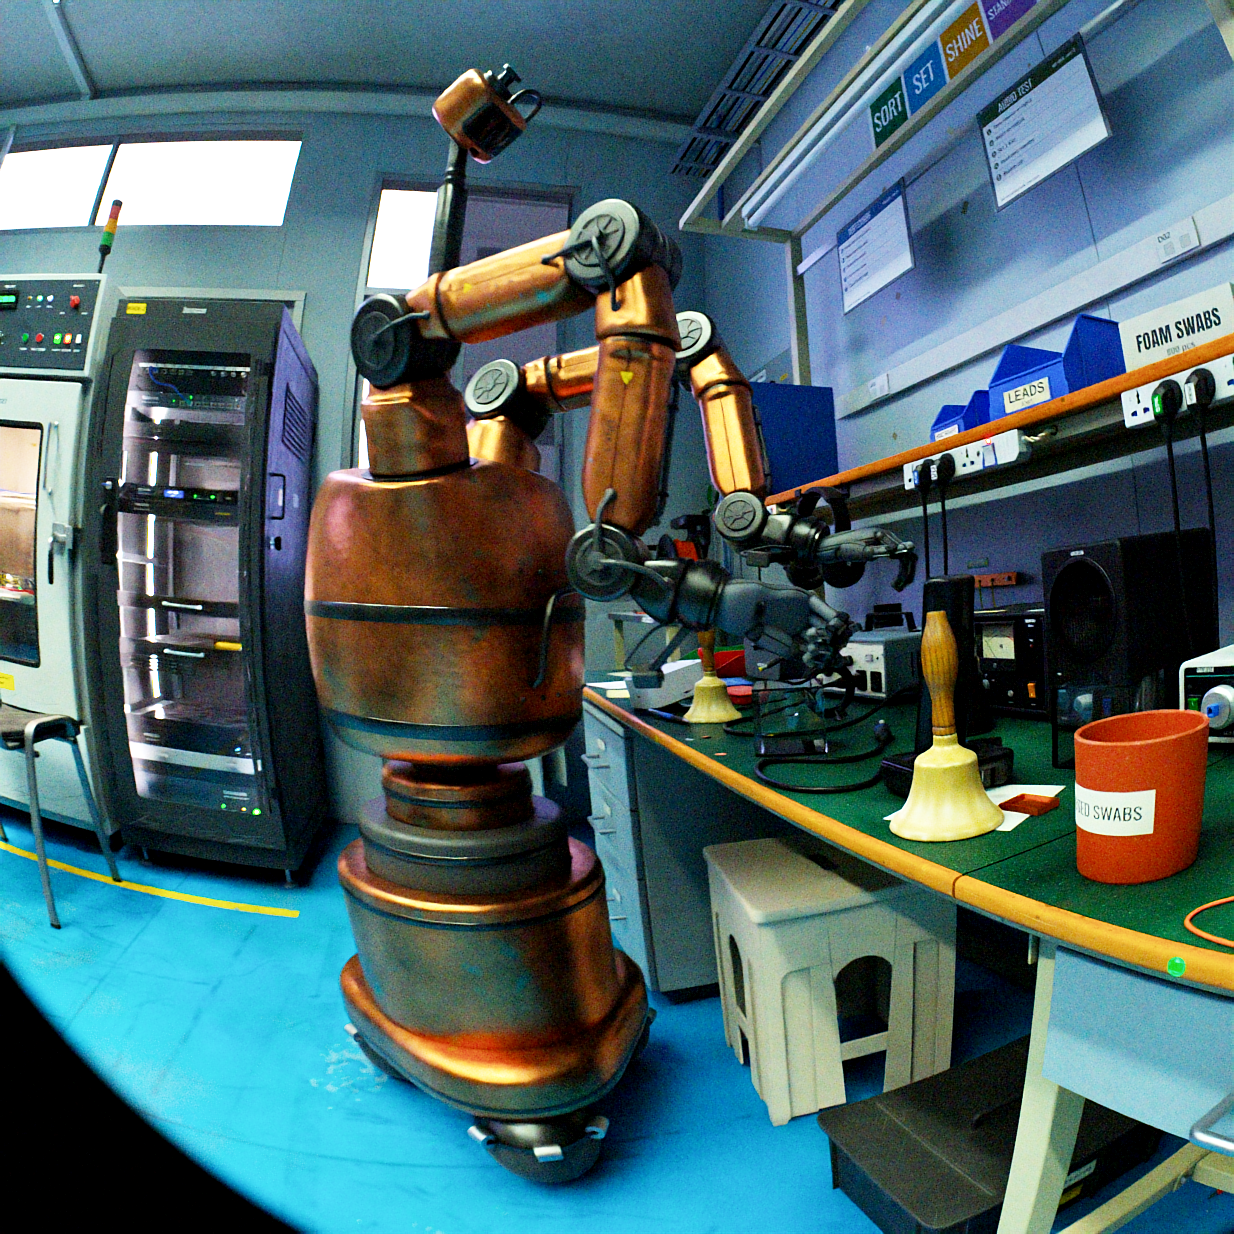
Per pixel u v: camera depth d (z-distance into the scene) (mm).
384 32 2473
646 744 1293
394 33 2494
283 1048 706
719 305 3053
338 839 1934
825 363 2218
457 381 2739
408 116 2831
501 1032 653
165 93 2328
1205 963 209
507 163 2979
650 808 1263
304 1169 402
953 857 407
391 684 758
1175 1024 242
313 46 2433
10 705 1143
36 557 1284
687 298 3182
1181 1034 236
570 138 3125
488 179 2934
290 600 1927
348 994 703
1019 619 841
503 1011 665
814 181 2328
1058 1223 402
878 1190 468
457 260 1069
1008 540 1470
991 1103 607
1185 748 319
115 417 1480
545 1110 578
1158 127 1121
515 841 796
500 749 794
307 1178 384
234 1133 406
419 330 805
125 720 1305
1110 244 1243
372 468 823
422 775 826
